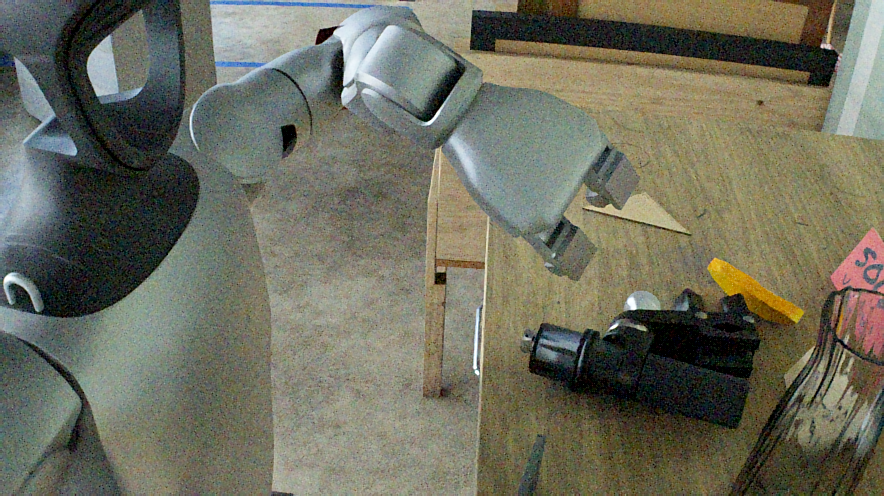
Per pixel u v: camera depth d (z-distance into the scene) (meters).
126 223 0.405
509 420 0.631
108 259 0.390
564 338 0.641
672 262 0.802
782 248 0.831
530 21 1.314
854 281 0.759
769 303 0.713
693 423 0.635
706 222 0.862
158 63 0.398
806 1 1.261
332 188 2.515
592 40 1.331
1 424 0.324
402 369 1.923
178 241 0.429
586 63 1.344
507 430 0.623
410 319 2.063
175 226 0.431
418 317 2.070
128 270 0.395
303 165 2.614
